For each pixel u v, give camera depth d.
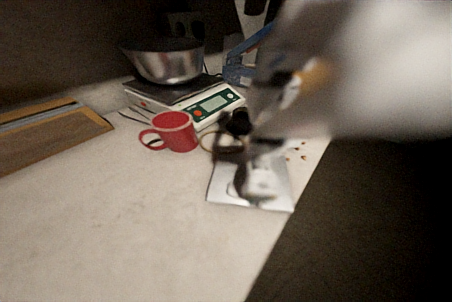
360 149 1.451
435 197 1.107
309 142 0.332
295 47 0.070
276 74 0.149
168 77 0.287
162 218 0.211
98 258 0.178
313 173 1.236
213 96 0.359
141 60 0.254
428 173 1.263
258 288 0.737
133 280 0.165
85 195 0.233
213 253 0.184
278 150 0.170
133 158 0.288
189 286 0.162
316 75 0.251
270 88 0.154
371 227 0.949
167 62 0.255
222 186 0.234
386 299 0.720
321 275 0.777
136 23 0.312
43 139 0.259
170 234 0.197
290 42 0.081
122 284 0.162
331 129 0.058
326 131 0.065
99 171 0.265
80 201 0.226
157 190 0.242
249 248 0.188
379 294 0.731
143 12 0.309
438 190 1.149
